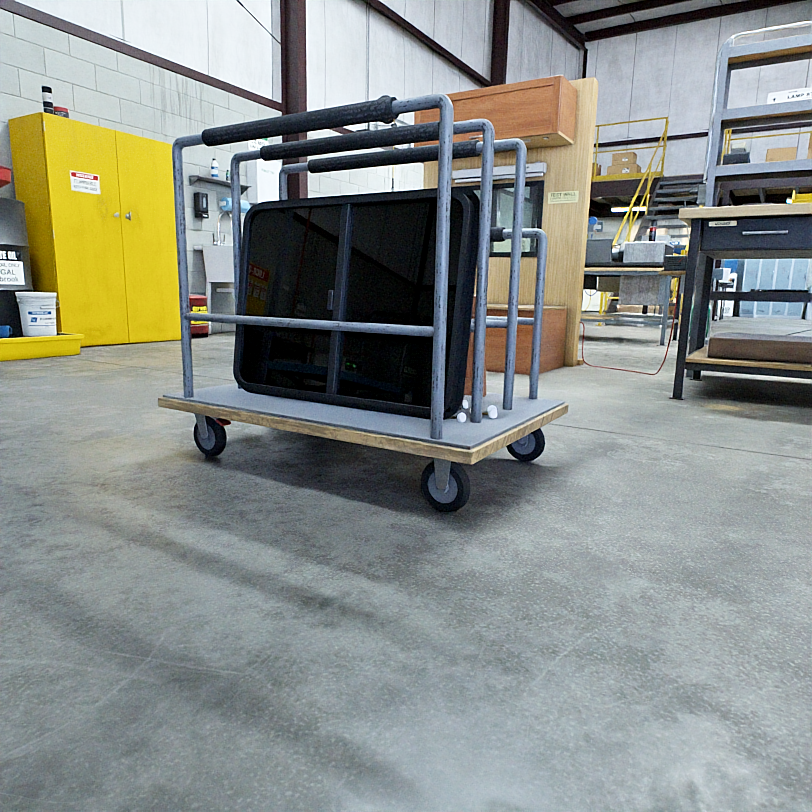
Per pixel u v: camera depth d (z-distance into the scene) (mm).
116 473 1598
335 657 825
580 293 4014
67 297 4468
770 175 3498
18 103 4469
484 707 732
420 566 1100
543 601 985
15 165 4444
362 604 964
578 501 1459
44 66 4595
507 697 751
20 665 793
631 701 748
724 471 1732
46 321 3961
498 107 3739
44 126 4189
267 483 1543
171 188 5101
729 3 13415
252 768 632
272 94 6798
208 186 5996
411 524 1295
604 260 6079
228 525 1269
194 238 5928
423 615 935
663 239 6194
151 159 4913
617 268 5943
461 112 3870
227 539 1199
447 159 1178
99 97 4973
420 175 9323
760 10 13298
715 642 879
